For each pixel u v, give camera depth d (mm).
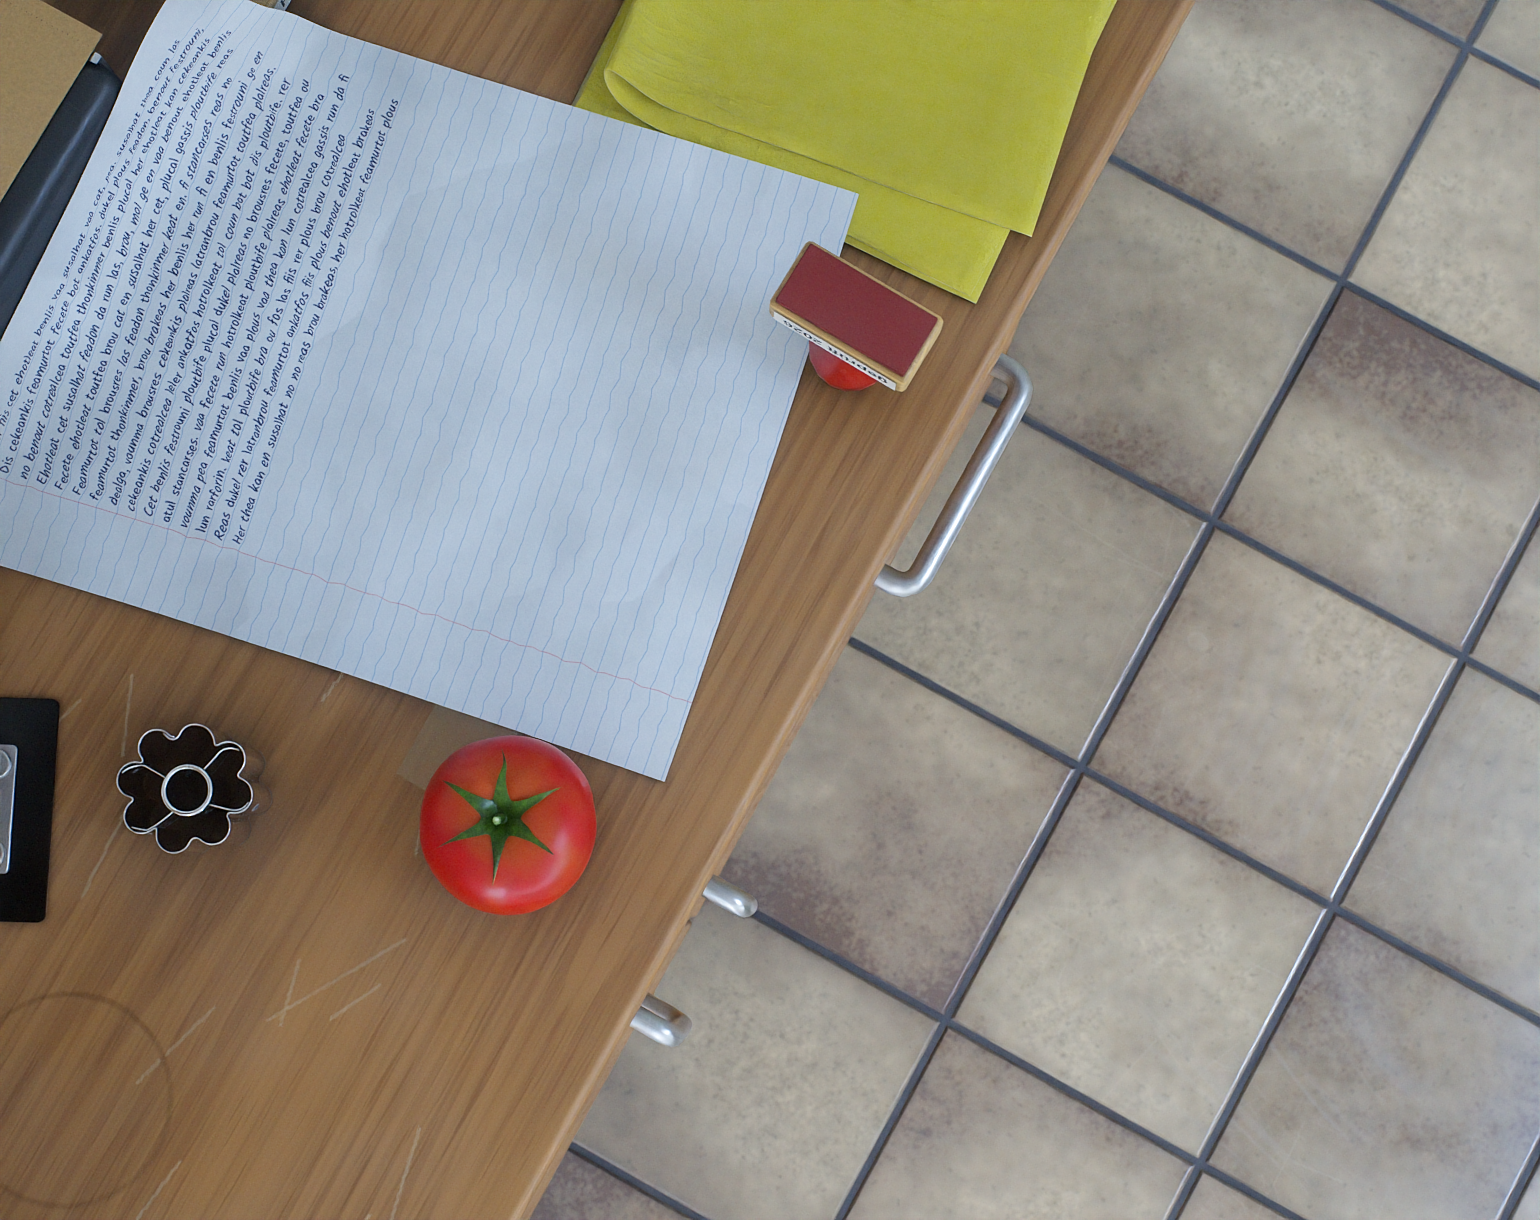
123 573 792
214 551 793
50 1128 770
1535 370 1667
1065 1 809
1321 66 1696
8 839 778
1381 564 1650
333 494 795
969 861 1625
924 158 804
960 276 800
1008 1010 1612
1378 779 1631
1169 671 1641
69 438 798
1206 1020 1611
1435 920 1619
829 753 1635
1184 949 1617
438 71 814
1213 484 1658
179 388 801
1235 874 1623
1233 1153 1600
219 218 808
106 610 792
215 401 800
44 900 778
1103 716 1639
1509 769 1632
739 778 784
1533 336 1670
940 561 891
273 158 811
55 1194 768
